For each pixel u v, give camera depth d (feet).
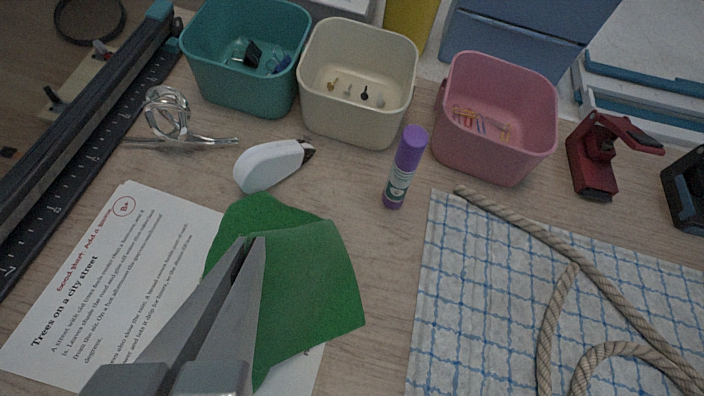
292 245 0.656
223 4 1.187
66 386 0.740
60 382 0.742
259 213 0.936
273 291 0.635
